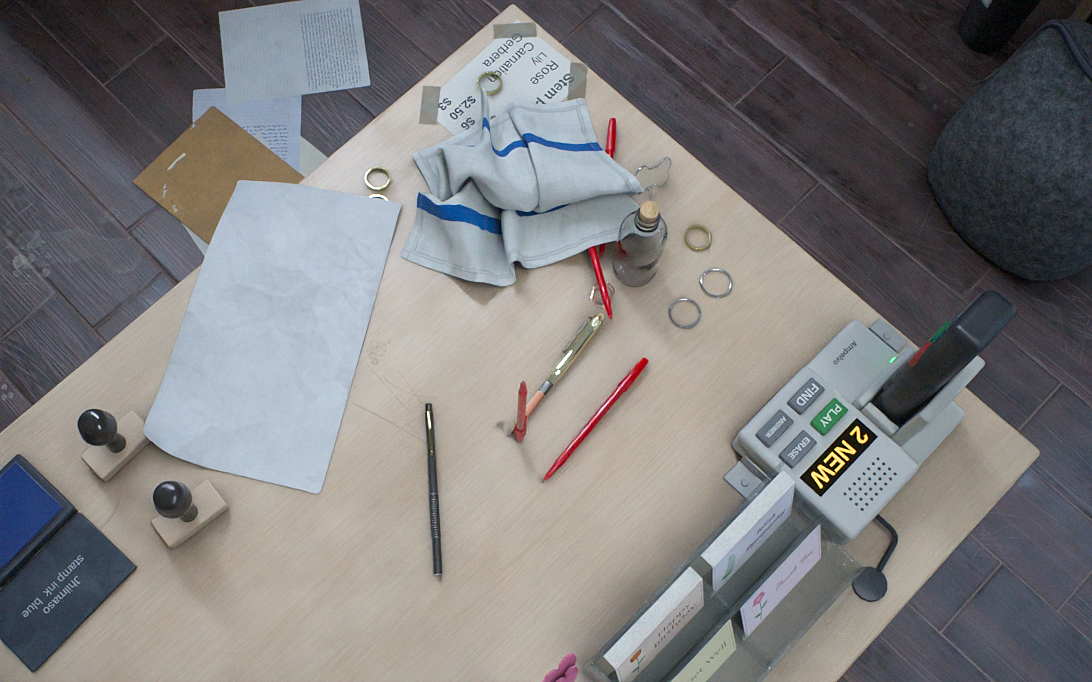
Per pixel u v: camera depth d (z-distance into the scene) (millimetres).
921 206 1963
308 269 917
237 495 860
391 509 856
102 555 843
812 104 2027
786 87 2038
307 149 2003
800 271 915
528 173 905
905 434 816
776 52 2061
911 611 1748
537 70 975
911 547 845
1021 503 1799
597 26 2080
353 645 825
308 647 825
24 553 837
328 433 873
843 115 2019
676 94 2034
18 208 1972
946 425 855
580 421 877
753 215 931
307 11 2094
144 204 1973
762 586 781
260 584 839
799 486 824
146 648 826
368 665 821
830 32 2073
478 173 871
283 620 831
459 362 893
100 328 1901
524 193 892
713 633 826
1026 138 1724
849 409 841
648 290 911
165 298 911
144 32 2082
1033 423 1840
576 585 838
